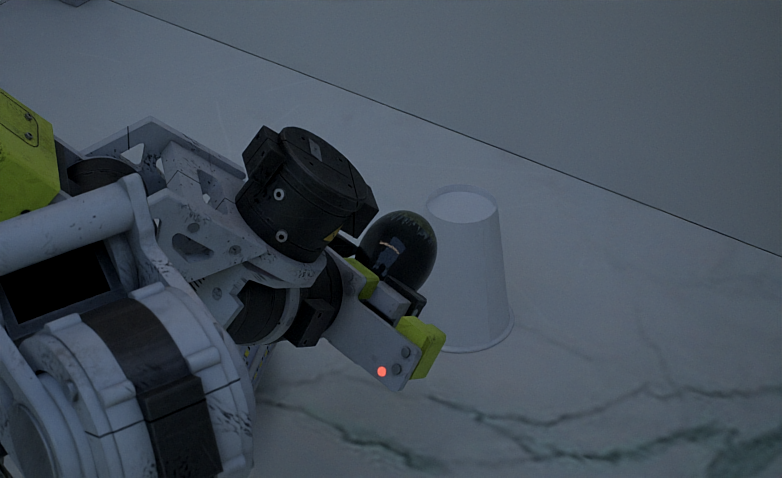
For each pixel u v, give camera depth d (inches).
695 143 57.47
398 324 44.18
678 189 58.57
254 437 50.40
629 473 49.38
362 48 63.83
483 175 60.83
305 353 53.33
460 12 60.71
